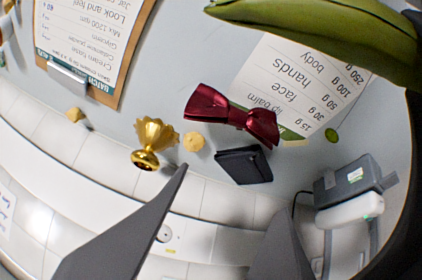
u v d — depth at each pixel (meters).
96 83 0.224
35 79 0.236
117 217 0.257
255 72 0.182
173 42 0.169
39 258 0.143
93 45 0.170
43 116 0.294
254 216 0.416
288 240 0.073
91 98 0.262
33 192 0.188
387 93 0.140
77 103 0.280
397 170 0.271
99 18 0.140
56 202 0.209
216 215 0.379
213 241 0.305
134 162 0.281
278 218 0.091
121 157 0.354
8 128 0.195
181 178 0.076
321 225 0.274
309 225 0.487
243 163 0.300
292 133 0.248
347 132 0.219
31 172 0.202
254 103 0.218
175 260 0.286
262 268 0.075
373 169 0.211
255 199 0.445
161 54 0.183
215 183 0.422
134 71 0.207
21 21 0.115
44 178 0.215
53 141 0.287
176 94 0.229
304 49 0.145
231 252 0.305
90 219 0.230
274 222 0.092
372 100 0.160
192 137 0.266
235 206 0.411
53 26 0.139
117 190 0.315
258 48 0.159
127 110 0.272
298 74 0.171
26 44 0.160
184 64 0.190
